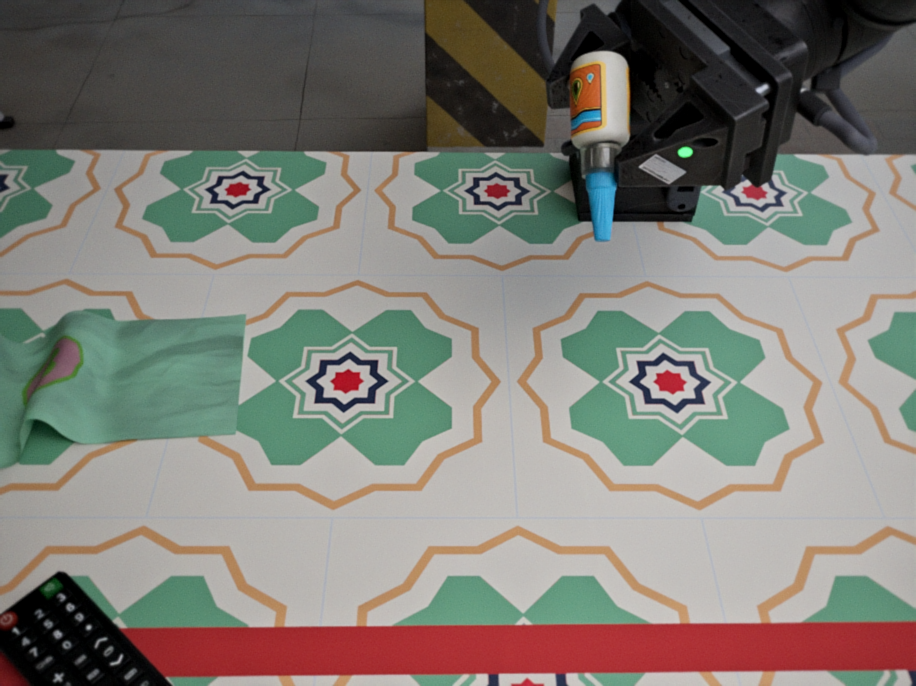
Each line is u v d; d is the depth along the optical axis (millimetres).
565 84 432
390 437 594
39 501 555
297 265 714
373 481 569
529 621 503
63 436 591
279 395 618
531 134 2137
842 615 508
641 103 458
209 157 819
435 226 751
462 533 542
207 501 557
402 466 577
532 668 484
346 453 584
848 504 561
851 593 517
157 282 698
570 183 797
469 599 512
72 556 528
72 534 539
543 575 523
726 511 556
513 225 754
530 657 488
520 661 486
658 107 443
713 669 484
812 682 480
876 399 622
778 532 546
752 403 618
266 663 484
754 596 515
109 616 502
